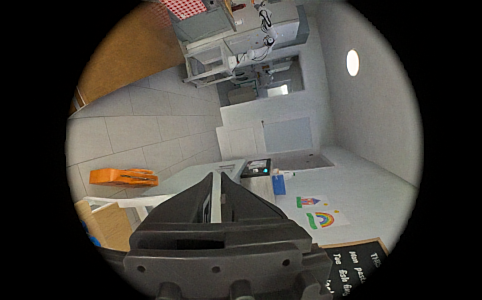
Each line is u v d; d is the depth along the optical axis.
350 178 1.689
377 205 1.124
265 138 3.091
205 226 0.052
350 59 1.998
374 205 1.135
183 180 1.413
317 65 3.149
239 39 2.334
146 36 1.018
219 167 1.637
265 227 0.054
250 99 4.603
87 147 0.923
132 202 0.676
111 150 1.107
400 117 1.308
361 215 1.072
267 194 1.331
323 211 1.238
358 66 1.849
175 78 2.094
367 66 1.690
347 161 2.221
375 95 1.669
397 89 1.265
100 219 0.585
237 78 4.853
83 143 0.895
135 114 1.381
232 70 2.325
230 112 3.709
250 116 3.637
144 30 0.996
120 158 1.176
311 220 1.165
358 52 1.795
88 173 0.905
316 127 2.856
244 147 3.193
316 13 2.799
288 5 2.021
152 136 1.563
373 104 1.748
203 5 1.462
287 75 6.010
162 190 1.237
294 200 1.505
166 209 0.061
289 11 2.039
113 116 1.154
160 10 1.180
